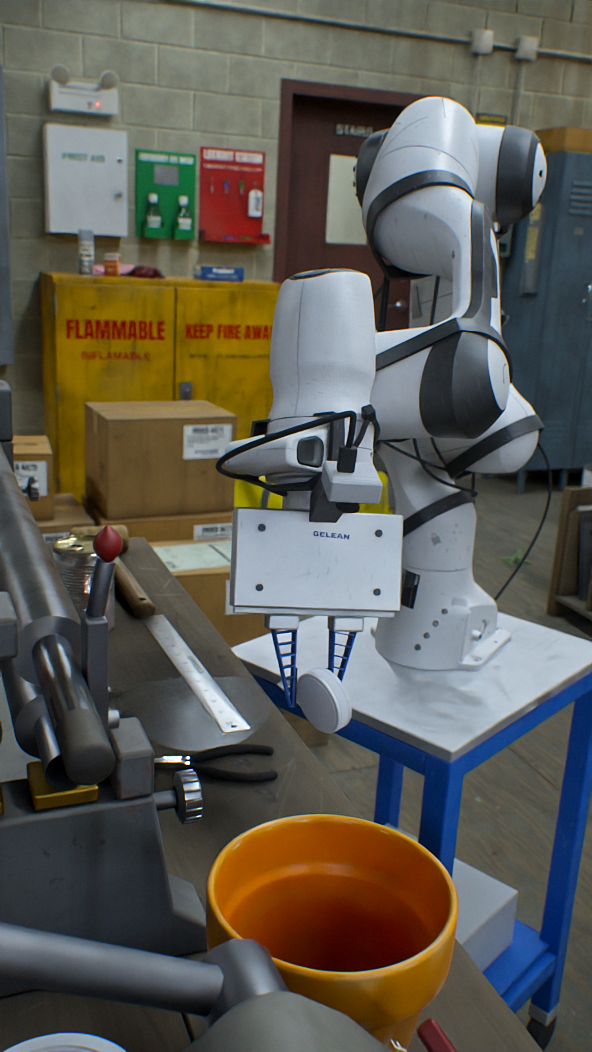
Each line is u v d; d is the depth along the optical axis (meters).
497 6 5.010
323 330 0.747
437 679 1.296
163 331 4.376
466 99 5.095
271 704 1.027
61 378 4.270
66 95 4.309
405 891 0.585
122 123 4.507
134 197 4.621
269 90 4.709
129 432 2.801
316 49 4.736
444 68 5.001
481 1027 0.614
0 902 0.595
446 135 0.949
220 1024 0.401
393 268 1.002
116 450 2.800
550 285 5.088
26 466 2.756
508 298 5.437
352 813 0.837
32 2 4.232
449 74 5.020
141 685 1.055
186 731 0.961
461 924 1.450
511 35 5.084
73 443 4.374
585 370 5.329
